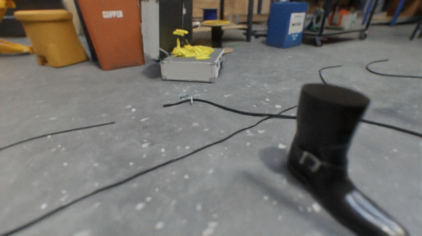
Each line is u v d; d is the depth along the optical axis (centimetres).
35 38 148.2
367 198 43.0
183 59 122.8
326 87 47.7
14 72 148.7
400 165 58.4
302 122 45.4
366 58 165.0
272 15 202.0
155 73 139.7
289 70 140.0
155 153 65.2
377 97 99.0
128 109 92.8
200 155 64.0
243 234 41.8
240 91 108.7
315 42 232.9
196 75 119.6
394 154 62.5
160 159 62.7
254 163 60.3
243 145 68.0
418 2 355.7
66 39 156.2
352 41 234.1
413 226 43.0
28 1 302.6
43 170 59.3
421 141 68.0
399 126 76.1
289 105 93.2
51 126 81.0
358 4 624.9
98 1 126.9
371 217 39.7
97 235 42.2
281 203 48.1
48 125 81.7
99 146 68.9
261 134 73.4
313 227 42.8
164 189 52.5
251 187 52.5
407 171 56.3
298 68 143.9
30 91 115.0
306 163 47.2
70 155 65.0
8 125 82.4
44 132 77.2
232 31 331.7
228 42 241.1
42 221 45.4
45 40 149.1
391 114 84.1
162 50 116.8
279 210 46.5
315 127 42.3
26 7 304.3
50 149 68.0
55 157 64.3
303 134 46.1
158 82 123.6
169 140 71.3
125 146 68.7
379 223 38.8
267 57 173.4
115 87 117.9
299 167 51.8
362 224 40.0
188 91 110.1
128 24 141.1
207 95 104.9
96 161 62.3
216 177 55.8
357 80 120.4
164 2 110.7
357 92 42.4
